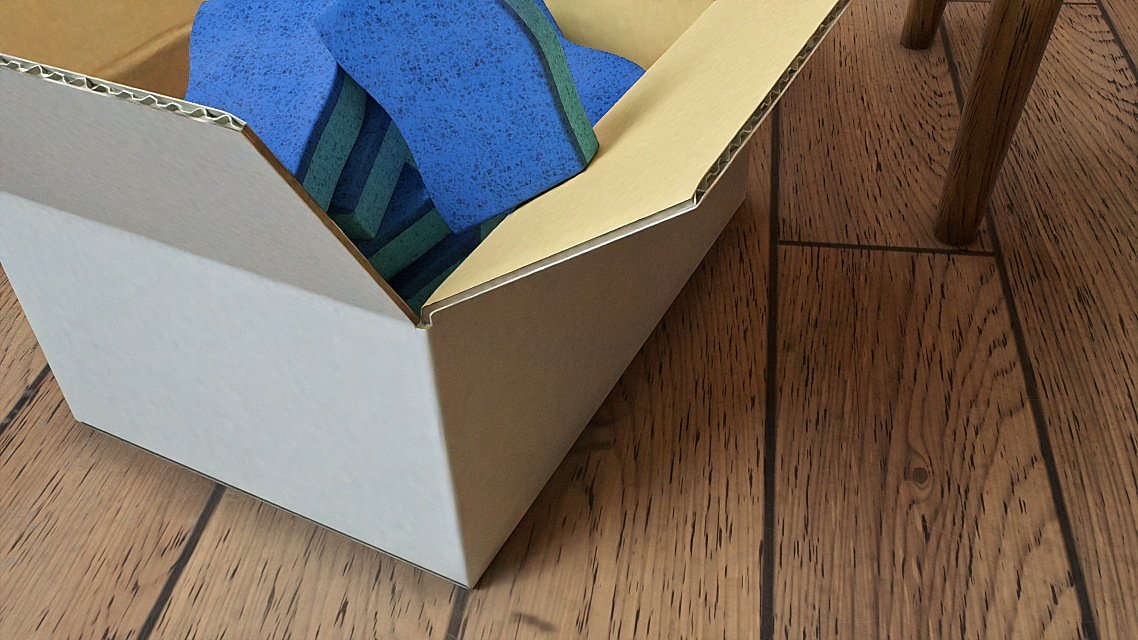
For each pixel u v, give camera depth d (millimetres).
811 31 375
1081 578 478
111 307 481
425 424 420
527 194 413
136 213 403
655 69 498
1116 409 556
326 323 410
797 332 611
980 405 562
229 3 442
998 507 510
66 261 476
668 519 512
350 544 509
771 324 618
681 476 533
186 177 335
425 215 441
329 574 496
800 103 811
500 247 382
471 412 434
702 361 596
